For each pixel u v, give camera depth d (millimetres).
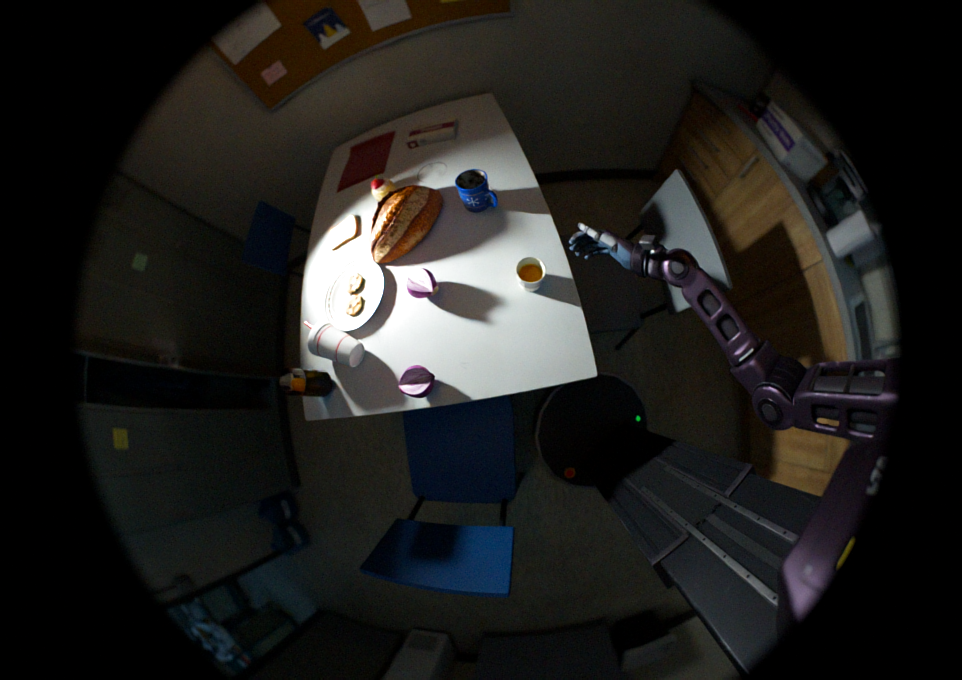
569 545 1057
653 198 561
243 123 398
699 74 348
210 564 474
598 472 712
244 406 1336
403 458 1272
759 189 470
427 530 588
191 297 715
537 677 507
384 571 407
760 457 705
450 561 461
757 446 744
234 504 744
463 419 800
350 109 631
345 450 1335
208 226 770
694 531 237
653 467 509
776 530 102
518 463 1180
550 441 943
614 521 1040
